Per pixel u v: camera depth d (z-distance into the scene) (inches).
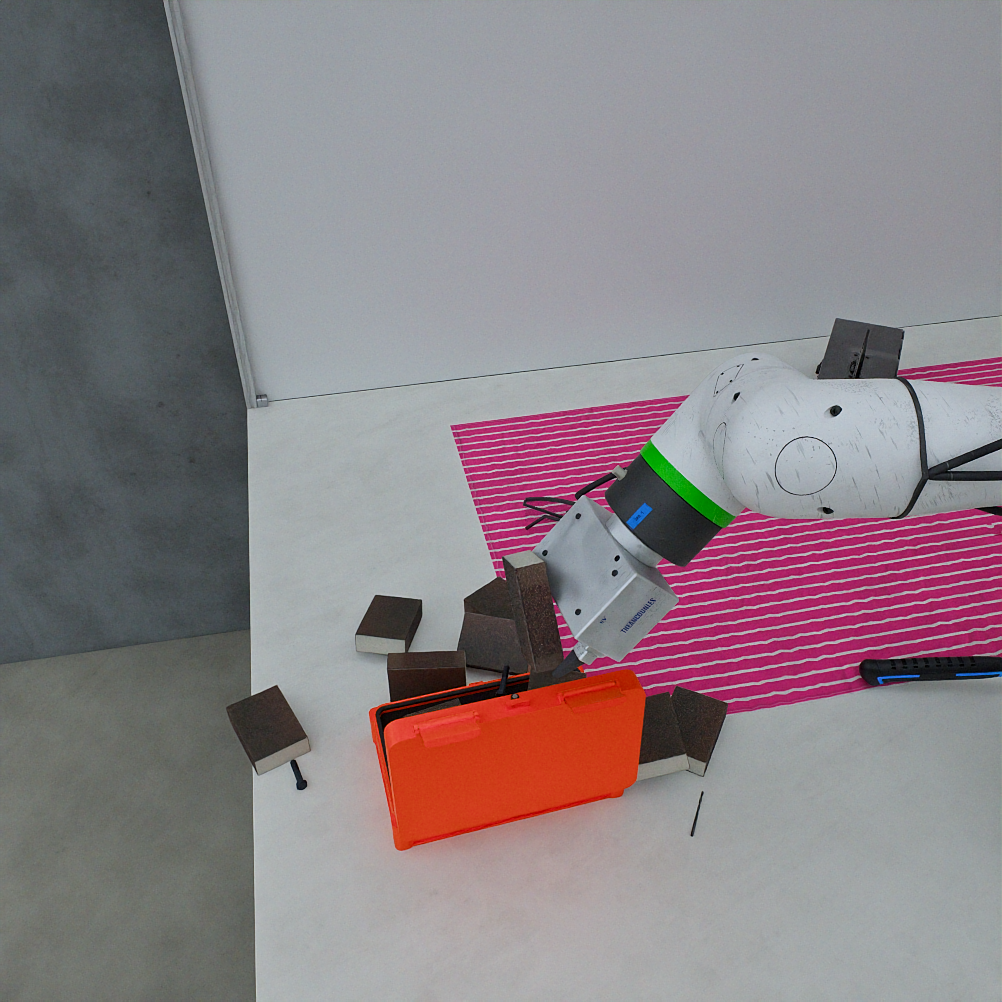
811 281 76.39
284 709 48.26
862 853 43.14
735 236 72.46
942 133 70.85
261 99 59.55
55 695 85.99
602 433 69.04
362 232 66.13
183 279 69.79
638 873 42.44
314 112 60.67
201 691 86.26
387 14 58.12
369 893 41.78
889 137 70.15
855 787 45.83
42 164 63.18
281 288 67.37
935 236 76.27
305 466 66.18
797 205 71.97
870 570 57.62
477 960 39.47
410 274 68.78
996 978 38.79
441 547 59.51
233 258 65.33
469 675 51.42
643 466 33.23
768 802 45.22
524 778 40.53
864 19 64.45
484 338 73.27
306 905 41.37
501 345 73.97
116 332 71.28
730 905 41.26
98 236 66.73
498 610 53.58
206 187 61.36
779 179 70.34
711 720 47.49
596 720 39.57
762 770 46.61
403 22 58.57
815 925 40.55
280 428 69.82
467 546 59.57
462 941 40.10
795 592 56.18
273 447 67.96
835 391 27.05
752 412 27.07
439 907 41.26
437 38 59.54
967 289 80.16
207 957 67.48
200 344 73.17
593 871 42.53
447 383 74.53
